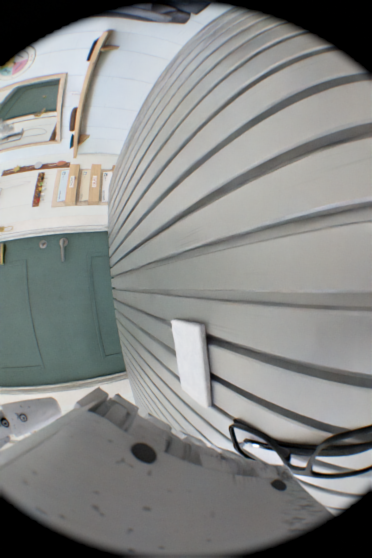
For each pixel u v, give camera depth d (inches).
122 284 16.96
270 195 3.15
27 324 27.37
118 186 16.42
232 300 5.01
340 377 2.17
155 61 11.01
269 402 3.82
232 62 2.25
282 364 3.47
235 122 3.33
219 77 3.01
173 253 7.21
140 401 19.60
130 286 14.04
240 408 4.41
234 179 4.03
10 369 23.02
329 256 2.30
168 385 9.95
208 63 3.00
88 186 32.01
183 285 6.70
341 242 2.06
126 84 15.35
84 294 34.94
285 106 2.18
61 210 30.14
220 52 2.25
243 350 4.72
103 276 37.37
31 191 25.80
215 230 4.84
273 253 3.35
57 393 26.67
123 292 16.94
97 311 36.25
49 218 28.42
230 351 4.83
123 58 8.97
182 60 4.13
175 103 5.52
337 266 2.18
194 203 5.64
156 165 7.81
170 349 9.00
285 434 2.86
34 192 25.86
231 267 4.48
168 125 6.33
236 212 4.07
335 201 1.99
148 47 7.49
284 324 3.24
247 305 4.16
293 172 2.54
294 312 3.03
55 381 29.12
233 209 4.14
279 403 3.21
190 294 7.21
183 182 5.91
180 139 5.67
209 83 3.48
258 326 3.86
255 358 4.10
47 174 27.49
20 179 23.69
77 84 11.47
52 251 31.32
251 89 2.42
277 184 2.94
